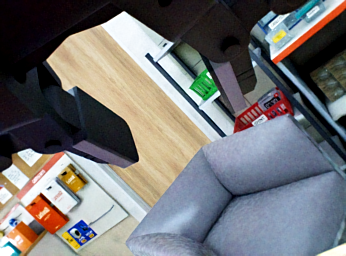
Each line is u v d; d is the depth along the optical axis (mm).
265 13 80
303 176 1233
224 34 74
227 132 2178
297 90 1890
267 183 1320
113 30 2115
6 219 3282
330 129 1927
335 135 1930
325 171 1201
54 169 2779
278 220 1117
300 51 1814
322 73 1521
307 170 1208
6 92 60
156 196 2698
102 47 2274
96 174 2689
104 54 2292
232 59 84
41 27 57
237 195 1537
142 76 2276
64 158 2691
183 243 1045
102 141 105
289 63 1637
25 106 65
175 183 1583
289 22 1744
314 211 1097
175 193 1523
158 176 2604
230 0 75
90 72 2387
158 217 1453
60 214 2939
